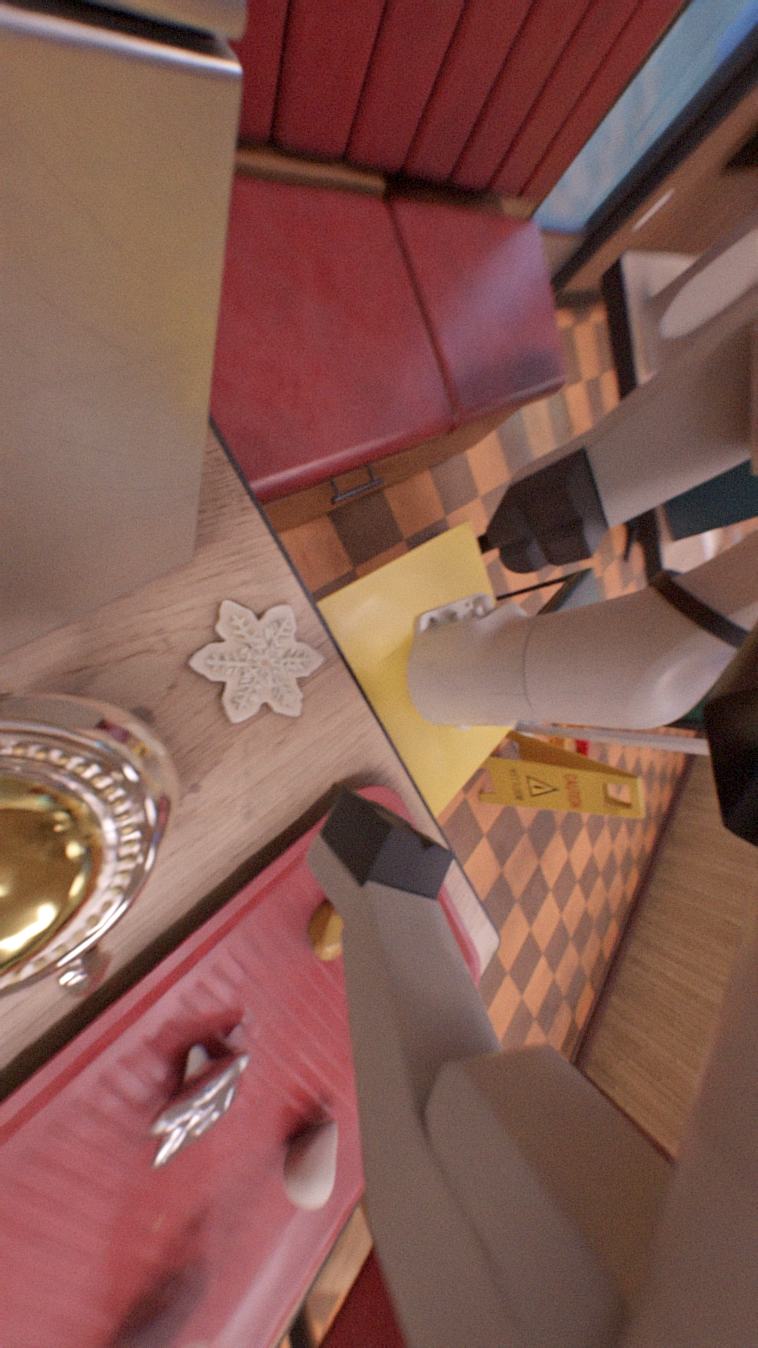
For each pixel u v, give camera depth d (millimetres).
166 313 56
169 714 177
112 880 89
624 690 210
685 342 508
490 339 755
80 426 66
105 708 120
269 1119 218
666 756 3287
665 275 576
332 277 526
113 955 168
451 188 764
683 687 197
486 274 737
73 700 115
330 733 235
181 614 178
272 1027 216
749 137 1279
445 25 443
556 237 1275
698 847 2956
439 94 509
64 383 56
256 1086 212
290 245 486
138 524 112
